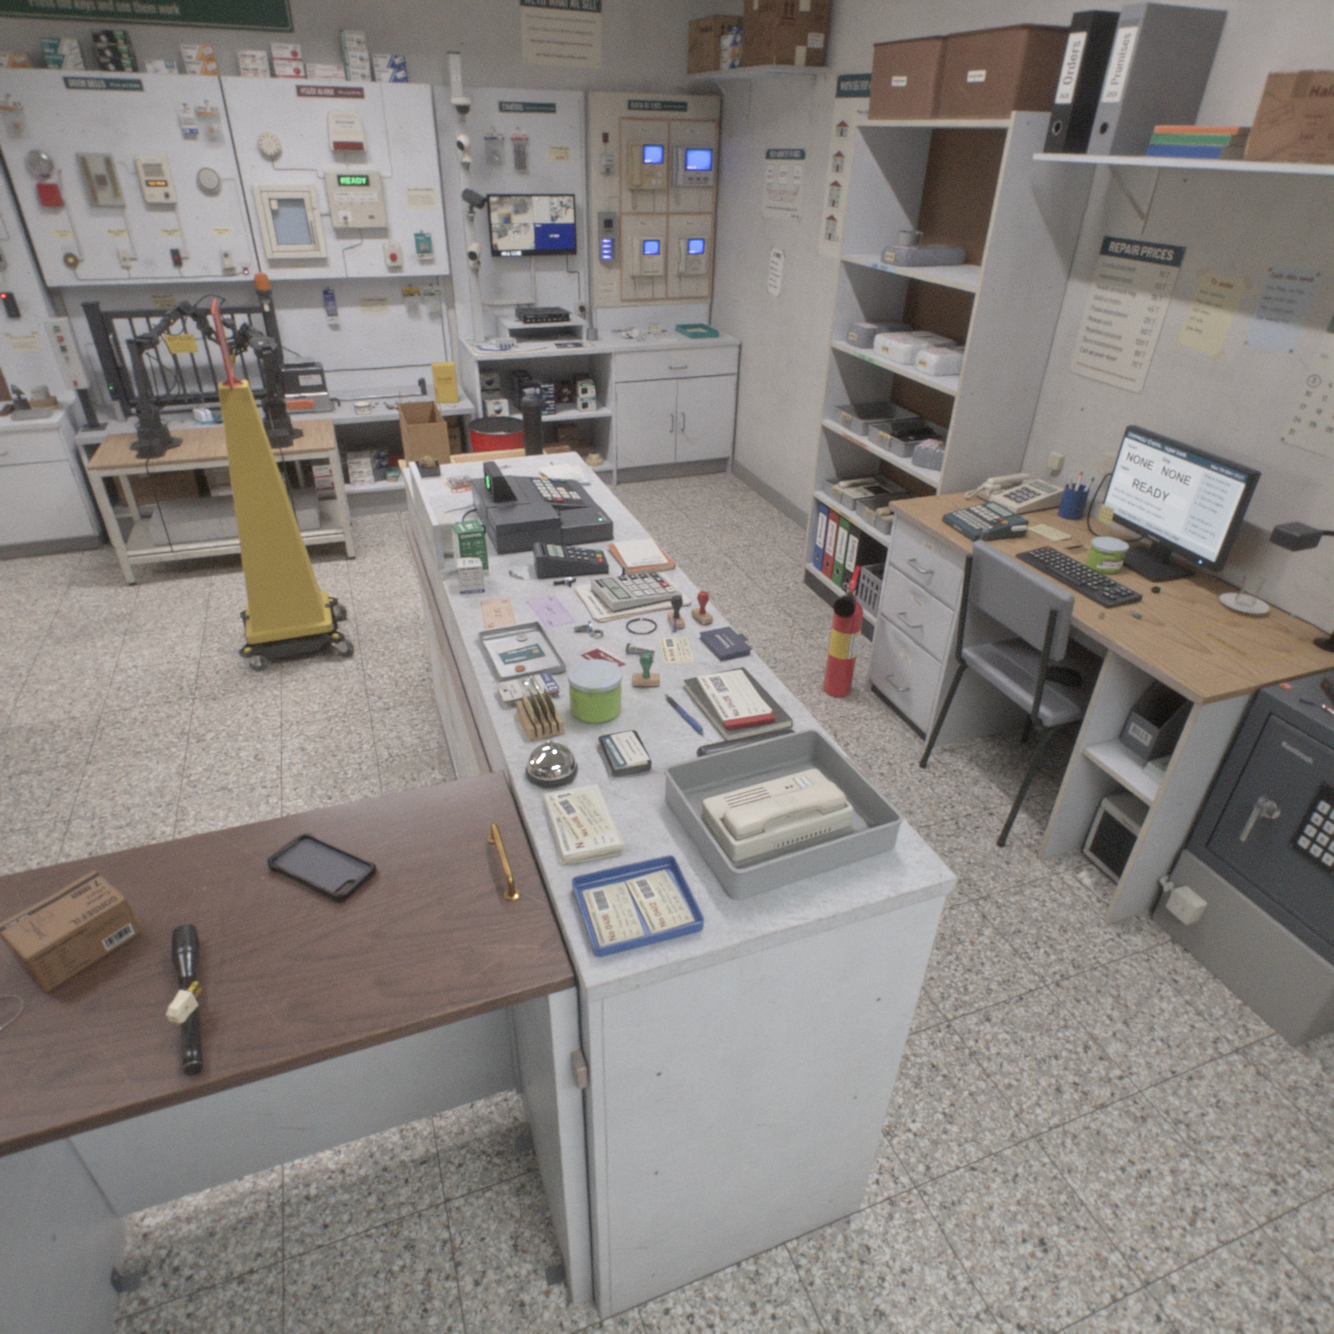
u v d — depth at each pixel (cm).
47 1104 93.4
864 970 126.1
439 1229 166.2
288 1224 166.4
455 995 106.2
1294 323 214.5
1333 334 206.6
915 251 302.2
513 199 453.6
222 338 288.2
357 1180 173.5
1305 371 214.1
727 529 462.0
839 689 323.5
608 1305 152.2
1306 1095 193.3
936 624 282.3
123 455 373.9
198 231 409.2
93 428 408.8
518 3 420.8
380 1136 181.2
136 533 405.1
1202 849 218.0
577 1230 142.4
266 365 375.3
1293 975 199.9
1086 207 265.1
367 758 289.0
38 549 416.6
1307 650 211.3
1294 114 185.8
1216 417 237.7
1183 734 201.4
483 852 127.2
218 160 398.4
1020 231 261.3
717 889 119.2
